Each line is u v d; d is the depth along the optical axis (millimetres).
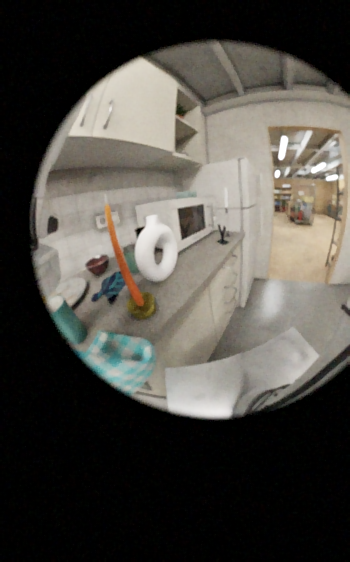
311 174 5088
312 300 1001
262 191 1300
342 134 618
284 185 7213
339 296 873
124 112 248
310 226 3955
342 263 997
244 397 94
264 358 202
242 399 89
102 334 125
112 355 93
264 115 987
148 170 732
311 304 953
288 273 1610
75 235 336
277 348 223
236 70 557
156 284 351
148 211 587
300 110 766
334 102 463
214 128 1299
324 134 1455
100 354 81
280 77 539
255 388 117
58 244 243
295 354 182
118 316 198
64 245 275
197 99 974
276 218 5786
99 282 309
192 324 379
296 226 4105
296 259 1949
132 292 214
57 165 171
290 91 619
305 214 4182
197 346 409
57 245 237
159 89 329
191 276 400
